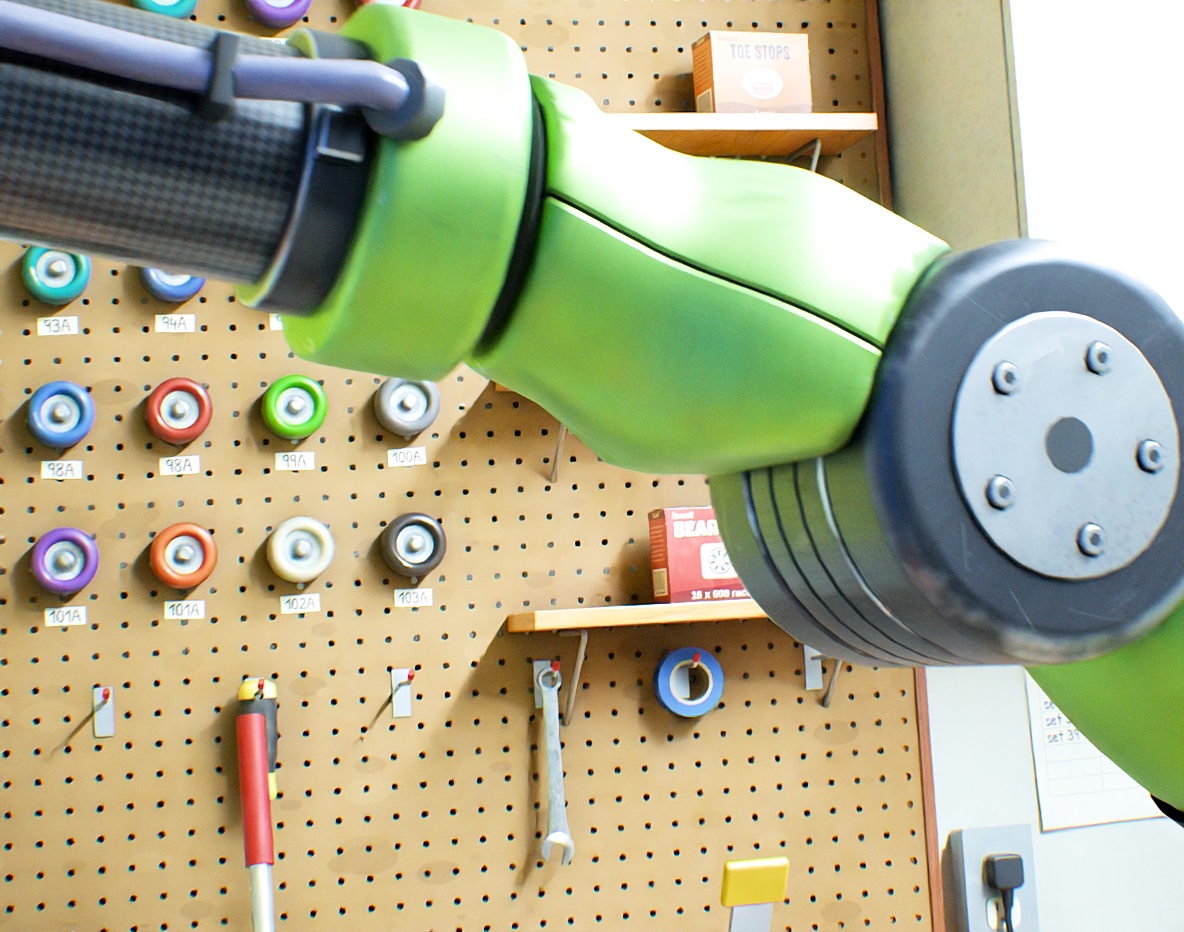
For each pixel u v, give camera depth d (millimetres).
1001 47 2113
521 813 2175
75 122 366
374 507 2179
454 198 379
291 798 2123
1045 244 420
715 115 2198
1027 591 406
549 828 2148
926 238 425
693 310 397
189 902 2088
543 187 394
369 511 2178
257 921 1808
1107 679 440
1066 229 2079
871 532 405
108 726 2089
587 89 2291
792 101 2261
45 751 2074
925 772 2277
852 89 2363
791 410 398
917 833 2270
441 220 378
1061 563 409
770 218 405
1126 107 2111
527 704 2190
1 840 2054
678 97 2314
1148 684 434
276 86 369
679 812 2213
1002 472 406
